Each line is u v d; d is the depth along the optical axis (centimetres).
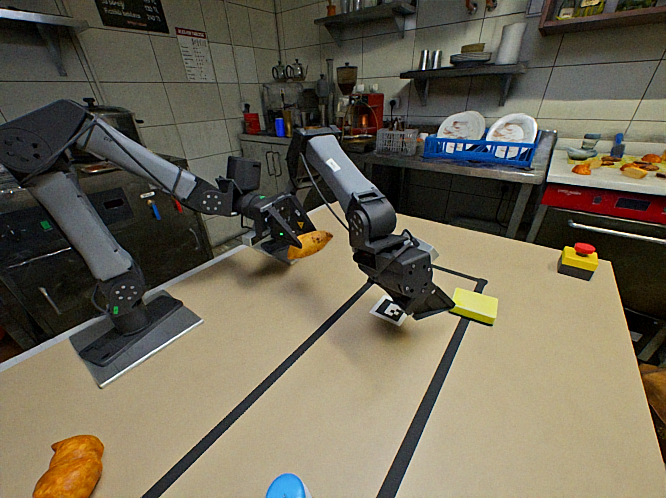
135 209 129.3
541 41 141.4
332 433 40.1
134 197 127.5
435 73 152.9
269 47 229.8
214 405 44.2
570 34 134.4
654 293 109.0
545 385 45.7
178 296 68.7
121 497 34.3
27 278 106.7
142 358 51.5
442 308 51.8
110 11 148.0
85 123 39.5
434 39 168.3
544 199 117.4
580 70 137.6
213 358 52.2
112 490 34.9
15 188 99.4
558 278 71.0
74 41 140.9
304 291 69.1
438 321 58.9
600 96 137.2
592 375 47.0
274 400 44.7
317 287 70.4
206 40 189.7
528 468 35.8
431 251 44.3
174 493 34.5
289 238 55.9
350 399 44.5
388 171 197.1
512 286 68.6
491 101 164.5
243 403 44.4
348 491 34.2
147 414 43.2
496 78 158.5
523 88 153.3
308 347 53.8
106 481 35.8
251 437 39.9
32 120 35.5
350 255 83.8
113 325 59.2
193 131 200.3
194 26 181.8
